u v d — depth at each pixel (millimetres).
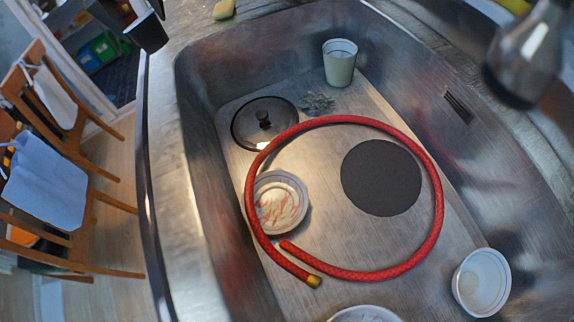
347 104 518
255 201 425
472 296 281
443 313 287
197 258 210
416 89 393
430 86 354
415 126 439
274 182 438
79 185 704
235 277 242
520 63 90
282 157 473
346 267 355
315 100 502
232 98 556
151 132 301
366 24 442
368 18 426
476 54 279
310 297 339
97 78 2052
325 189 428
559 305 136
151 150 285
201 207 248
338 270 341
